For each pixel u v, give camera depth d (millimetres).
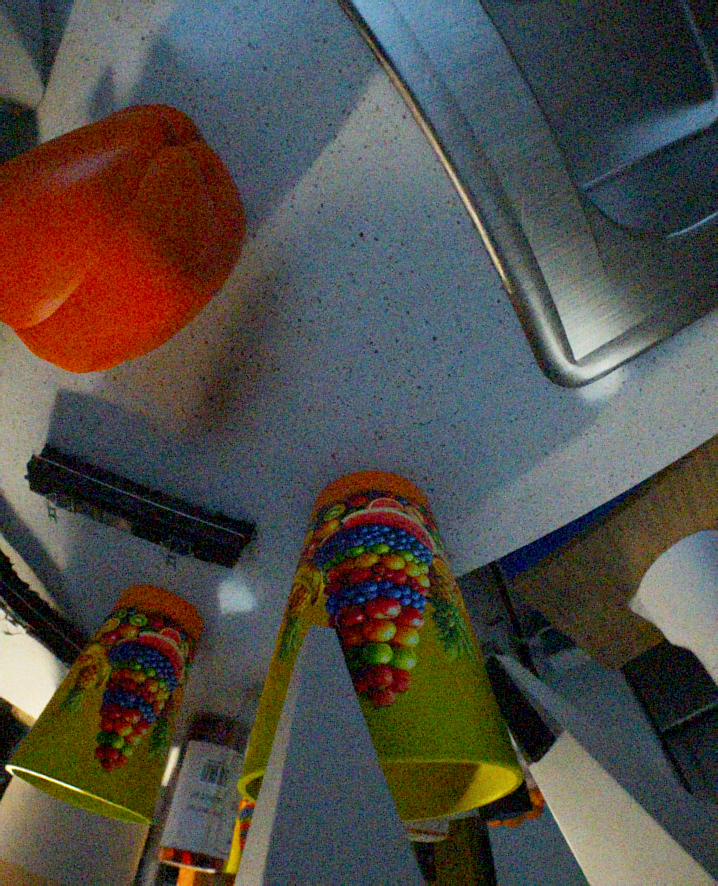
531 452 175
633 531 373
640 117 242
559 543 402
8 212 60
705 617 316
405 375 158
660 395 162
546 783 64
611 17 204
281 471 178
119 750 127
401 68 103
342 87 109
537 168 119
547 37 218
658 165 229
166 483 181
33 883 142
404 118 114
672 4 189
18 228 62
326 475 179
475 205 125
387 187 125
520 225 128
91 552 205
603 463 179
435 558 131
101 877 178
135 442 170
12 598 190
